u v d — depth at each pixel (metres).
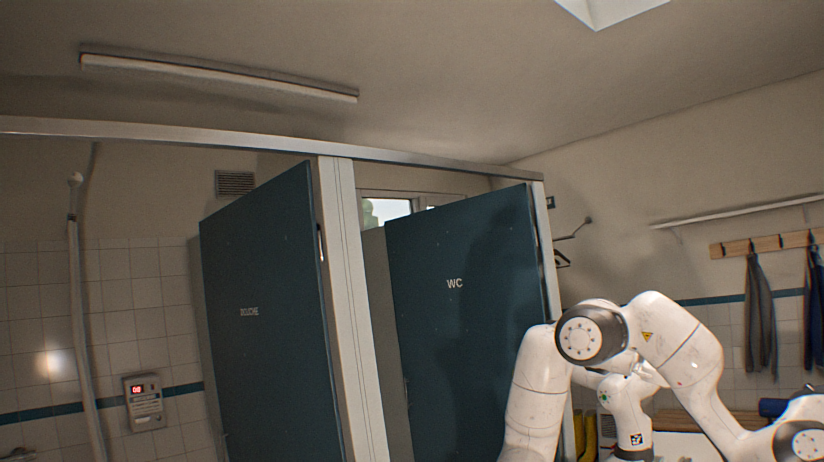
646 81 2.251
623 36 1.732
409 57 1.780
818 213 2.170
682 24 1.624
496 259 1.914
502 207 1.885
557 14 1.540
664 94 2.467
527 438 0.827
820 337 2.053
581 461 2.988
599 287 3.293
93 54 1.235
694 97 2.541
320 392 1.102
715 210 2.653
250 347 1.393
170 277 2.073
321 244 1.101
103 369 1.772
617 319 0.680
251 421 1.431
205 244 1.662
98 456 1.369
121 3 1.079
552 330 0.793
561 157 3.489
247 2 1.241
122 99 1.659
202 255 1.692
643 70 2.101
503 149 3.402
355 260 1.135
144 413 1.773
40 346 1.587
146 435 1.850
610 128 3.110
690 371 0.625
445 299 2.125
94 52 1.227
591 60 1.959
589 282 3.353
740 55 1.919
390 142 2.894
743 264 2.527
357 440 1.052
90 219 1.831
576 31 1.677
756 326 2.348
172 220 2.120
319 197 1.188
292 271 1.174
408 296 2.302
